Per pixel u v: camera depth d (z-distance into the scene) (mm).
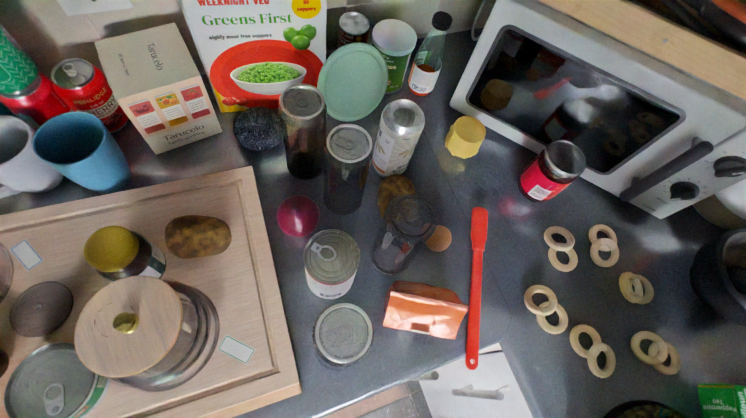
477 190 699
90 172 526
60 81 549
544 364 585
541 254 662
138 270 470
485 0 789
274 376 500
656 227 718
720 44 482
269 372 504
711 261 618
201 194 590
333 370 542
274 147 679
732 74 495
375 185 675
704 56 495
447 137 712
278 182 652
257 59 601
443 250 641
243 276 547
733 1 506
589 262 669
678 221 731
